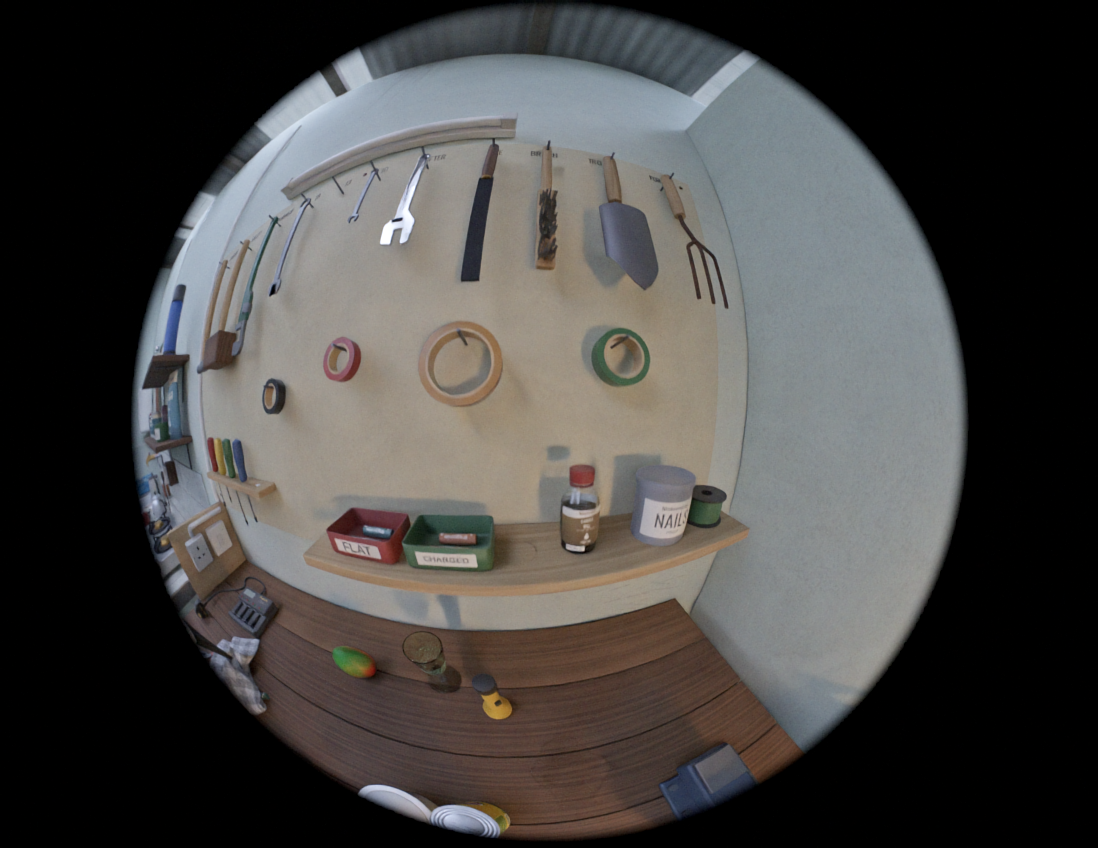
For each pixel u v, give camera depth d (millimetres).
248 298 165
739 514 411
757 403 380
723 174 278
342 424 284
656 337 340
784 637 181
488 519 302
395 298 273
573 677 280
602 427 345
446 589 206
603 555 268
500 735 146
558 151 264
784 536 280
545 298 308
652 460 367
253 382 228
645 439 359
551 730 163
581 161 274
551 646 358
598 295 318
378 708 127
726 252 360
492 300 297
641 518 289
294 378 254
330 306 252
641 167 288
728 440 415
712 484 423
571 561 260
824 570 166
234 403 215
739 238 330
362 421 289
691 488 264
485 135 240
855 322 134
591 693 239
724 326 379
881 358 98
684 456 377
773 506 322
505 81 191
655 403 354
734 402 405
